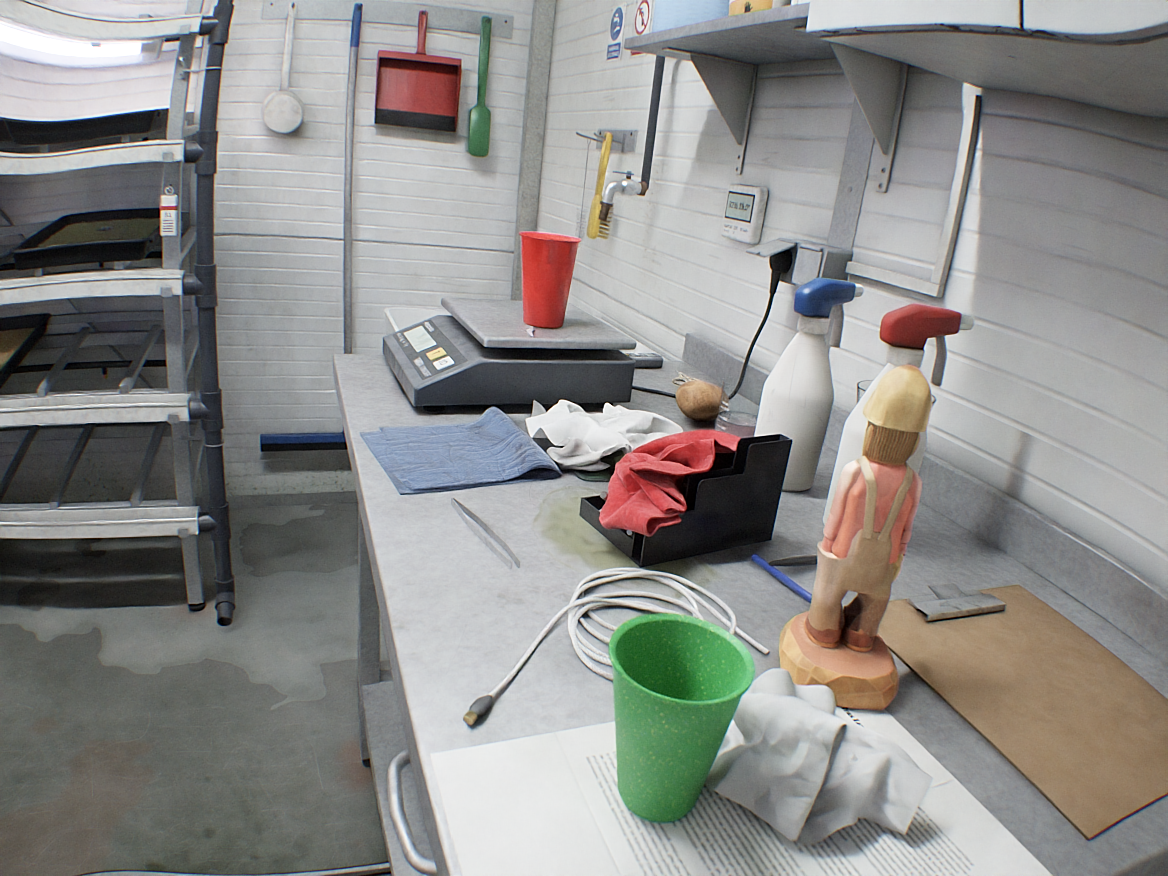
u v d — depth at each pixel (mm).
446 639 601
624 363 1180
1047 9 482
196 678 1780
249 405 2504
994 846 448
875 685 569
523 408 1167
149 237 1652
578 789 473
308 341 2497
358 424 1021
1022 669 643
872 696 571
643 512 715
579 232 2037
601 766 493
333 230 2400
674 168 1636
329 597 2178
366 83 2275
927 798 492
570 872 414
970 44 639
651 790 439
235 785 1492
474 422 1054
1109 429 758
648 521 703
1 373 1594
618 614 662
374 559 724
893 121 1028
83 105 1943
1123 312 731
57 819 1247
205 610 2041
